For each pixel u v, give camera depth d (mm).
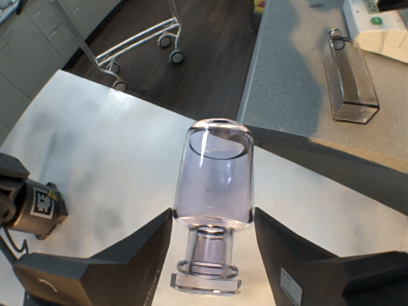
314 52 303
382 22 241
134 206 204
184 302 160
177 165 215
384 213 158
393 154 215
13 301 174
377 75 267
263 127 262
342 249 155
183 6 2055
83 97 289
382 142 224
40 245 202
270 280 90
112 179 221
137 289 72
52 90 317
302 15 351
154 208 200
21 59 1344
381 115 239
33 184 182
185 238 184
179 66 1614
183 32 1817
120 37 1995
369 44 269
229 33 1704
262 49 321
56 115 286
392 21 231
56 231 206
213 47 1650
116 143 240
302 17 348
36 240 205
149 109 253
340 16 338
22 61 1359
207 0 2038
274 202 184
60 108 291
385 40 248
